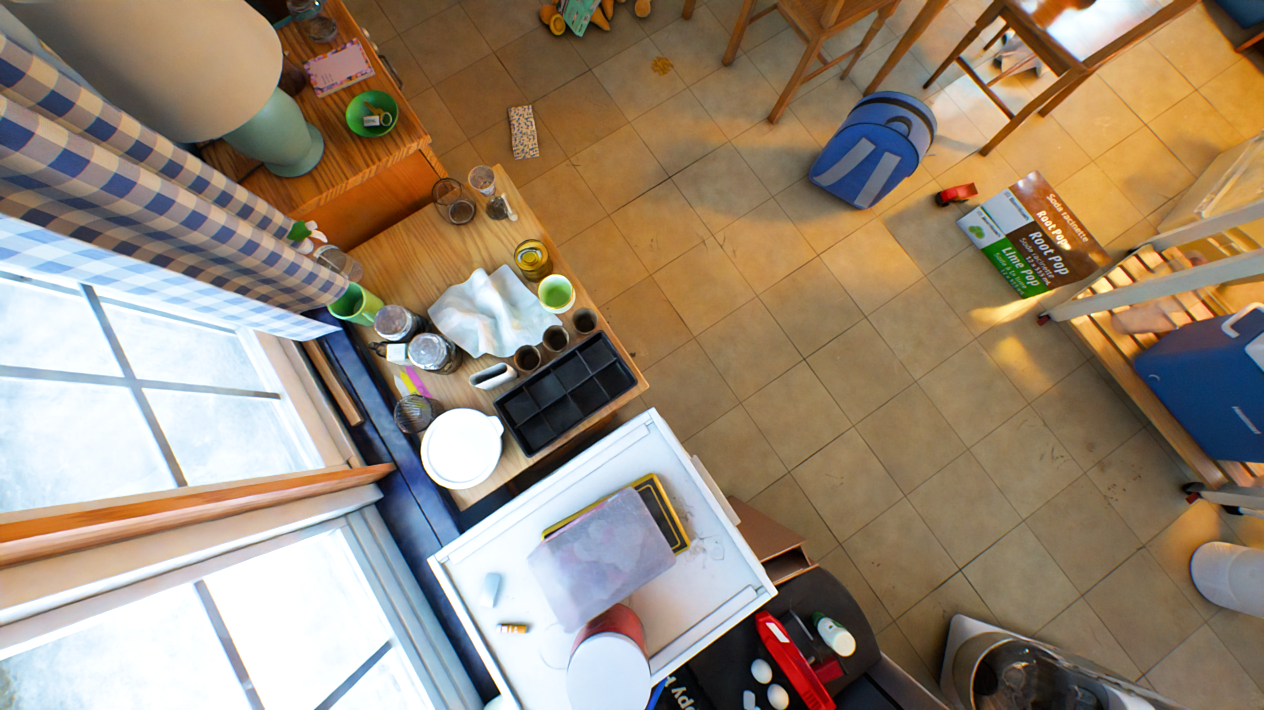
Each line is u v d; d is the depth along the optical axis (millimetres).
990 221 1732
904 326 1783
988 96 1772
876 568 1631
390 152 964
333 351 1008
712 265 1825
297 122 870
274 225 827
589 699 536
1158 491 1678
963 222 1831
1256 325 1384
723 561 669
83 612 438
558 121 1933
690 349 1766
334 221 1049
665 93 1957
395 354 949
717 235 1847
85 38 569
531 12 2026
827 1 1510
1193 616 1606
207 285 584
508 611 657
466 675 892
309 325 796
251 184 951
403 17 2020
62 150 431
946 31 2013
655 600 660
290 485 651
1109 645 1589
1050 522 1659
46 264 462
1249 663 1580
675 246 1838
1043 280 1678
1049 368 1756
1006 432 1714
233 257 652
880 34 2010
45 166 428
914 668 1575
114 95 646
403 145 967
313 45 1009
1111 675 1357
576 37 2004
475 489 1001
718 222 1856
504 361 1050
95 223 516
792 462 1693
